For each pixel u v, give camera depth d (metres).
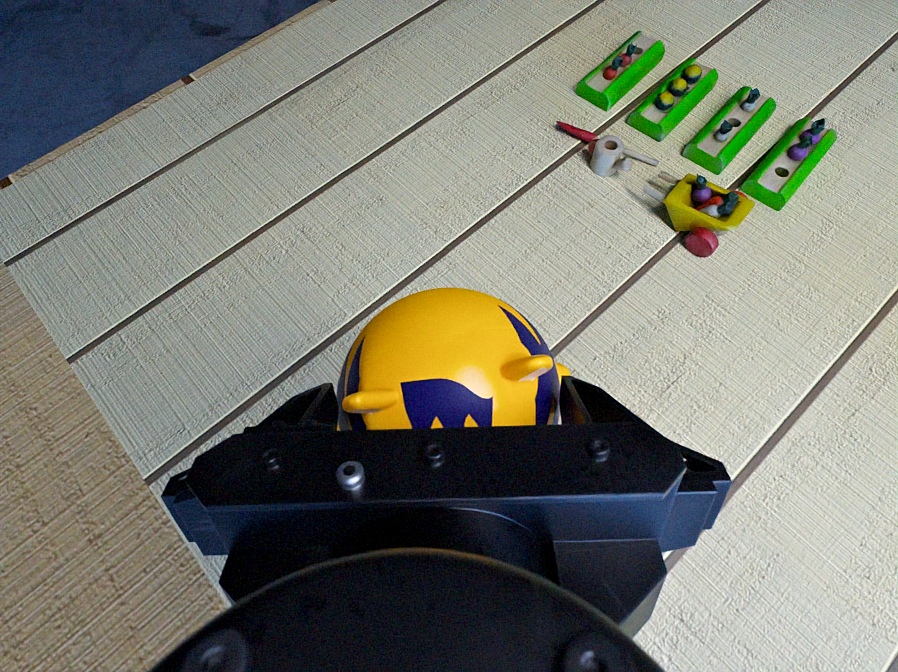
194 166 0.531
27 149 1.689
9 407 0.429
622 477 0.118
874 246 0.472
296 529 0.137
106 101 1.772
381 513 0.133
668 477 0.117
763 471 0.392
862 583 0.360
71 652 0.354
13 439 0.417
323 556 0.140
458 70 0.580
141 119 0.561
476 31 0.607
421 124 0.548
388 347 0.188
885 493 0.384
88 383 0.435
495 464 0.122
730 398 0.416
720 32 0.596
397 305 0.206
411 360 0.182
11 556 0.381
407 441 0.128
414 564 0.057
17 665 0.352
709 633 0.349
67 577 0.374
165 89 0.580
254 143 0.542
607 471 0.119
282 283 0.471
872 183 0.502
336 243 0.488
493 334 0.188
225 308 0.462
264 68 0.589
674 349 0.435
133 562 0.377
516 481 0.118
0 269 0.486
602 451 0.120
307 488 0.119
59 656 0.354
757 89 0.504
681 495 0.150
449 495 0.116
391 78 0.578
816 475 0.390
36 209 0.513
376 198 0.509
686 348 0.435
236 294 0.467
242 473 0.122
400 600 0.054
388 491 0.117
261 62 0.594
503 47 0.594
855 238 0.476
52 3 2.001
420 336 0.185
